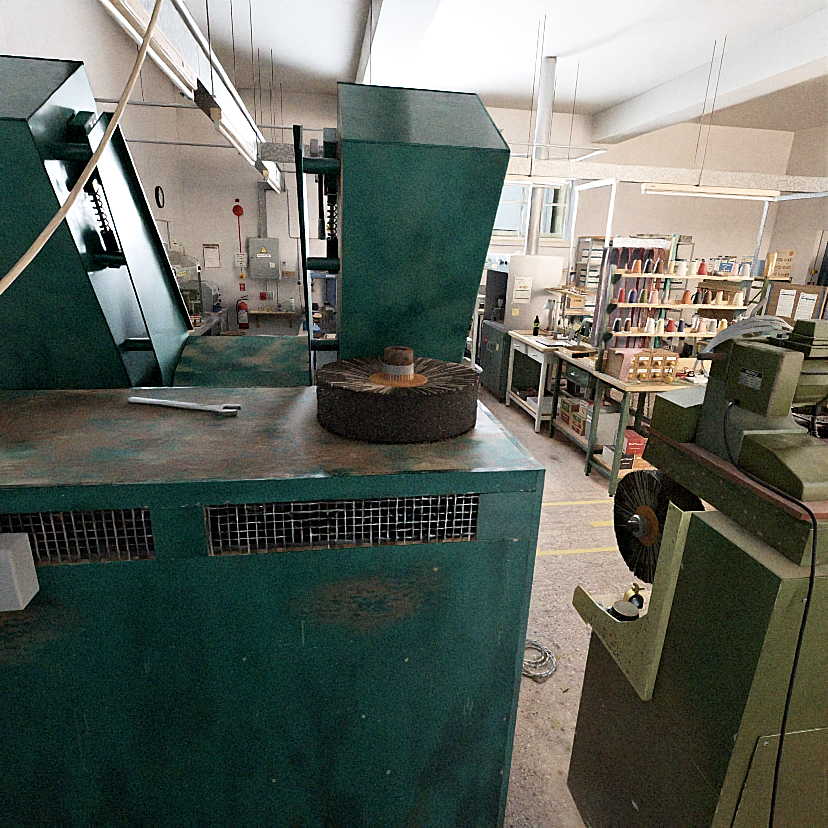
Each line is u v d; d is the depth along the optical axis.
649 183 5.299
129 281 1.199
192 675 0.799
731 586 1.052
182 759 0.844
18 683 0.757
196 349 1.376
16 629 0.731
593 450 4.395
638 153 8.360
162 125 6.580
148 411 0.985
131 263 1.020
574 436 4.821
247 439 0.864
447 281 1.098
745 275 4.072
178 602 0.758
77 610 0.737
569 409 5.027
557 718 2.140
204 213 7.637
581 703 1.694
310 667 0.829
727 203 8.843
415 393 0.840
